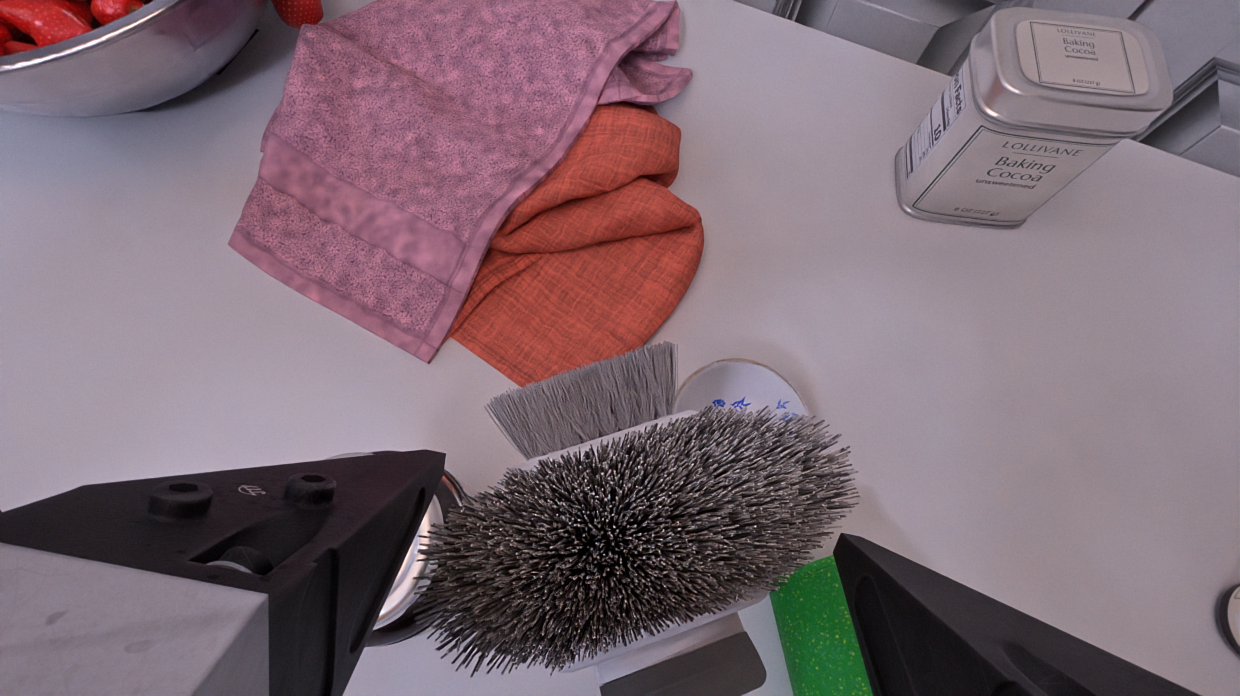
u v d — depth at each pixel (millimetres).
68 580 53
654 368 148
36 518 63
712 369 337
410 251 365
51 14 370
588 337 359
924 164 377
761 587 110
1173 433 358
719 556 105
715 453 109
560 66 396
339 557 72
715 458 108
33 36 373
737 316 376
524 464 138
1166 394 366
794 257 391
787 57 450
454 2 415
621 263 372
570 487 111
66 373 351
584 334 361
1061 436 355
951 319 379
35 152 402
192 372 353
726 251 391
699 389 338
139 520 67
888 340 373
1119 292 389
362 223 374
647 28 420
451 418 348
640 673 124
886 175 416
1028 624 93
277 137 377
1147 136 547
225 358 357
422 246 364
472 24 400
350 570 77
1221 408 364
